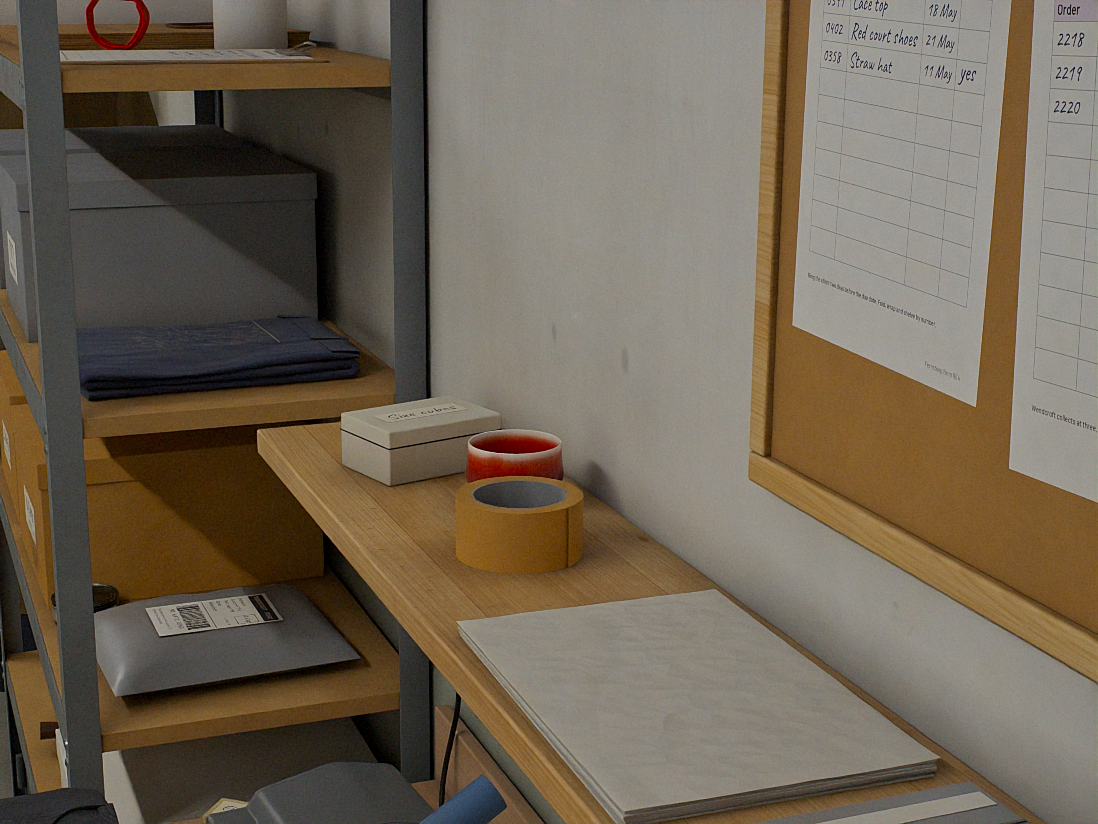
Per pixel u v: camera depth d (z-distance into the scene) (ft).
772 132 3.799
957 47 3.166
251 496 7.807
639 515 4.793
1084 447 2.924
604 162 4.815
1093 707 3.023
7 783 13.053
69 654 6.254
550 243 5.248
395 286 6.364
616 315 4.826
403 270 6.361
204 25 7.919
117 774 7.236
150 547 7.688
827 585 3.854
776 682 3.659
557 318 5.246
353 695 6.734
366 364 6.925
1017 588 3.138
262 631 6.952
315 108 7.803
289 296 7.613
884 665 3.657
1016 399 3.089
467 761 6.234
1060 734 3.116
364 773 5.678
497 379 5.804
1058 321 2.960
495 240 5.707
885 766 3.283
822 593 3.878
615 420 4.895
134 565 7.680
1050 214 2.957
